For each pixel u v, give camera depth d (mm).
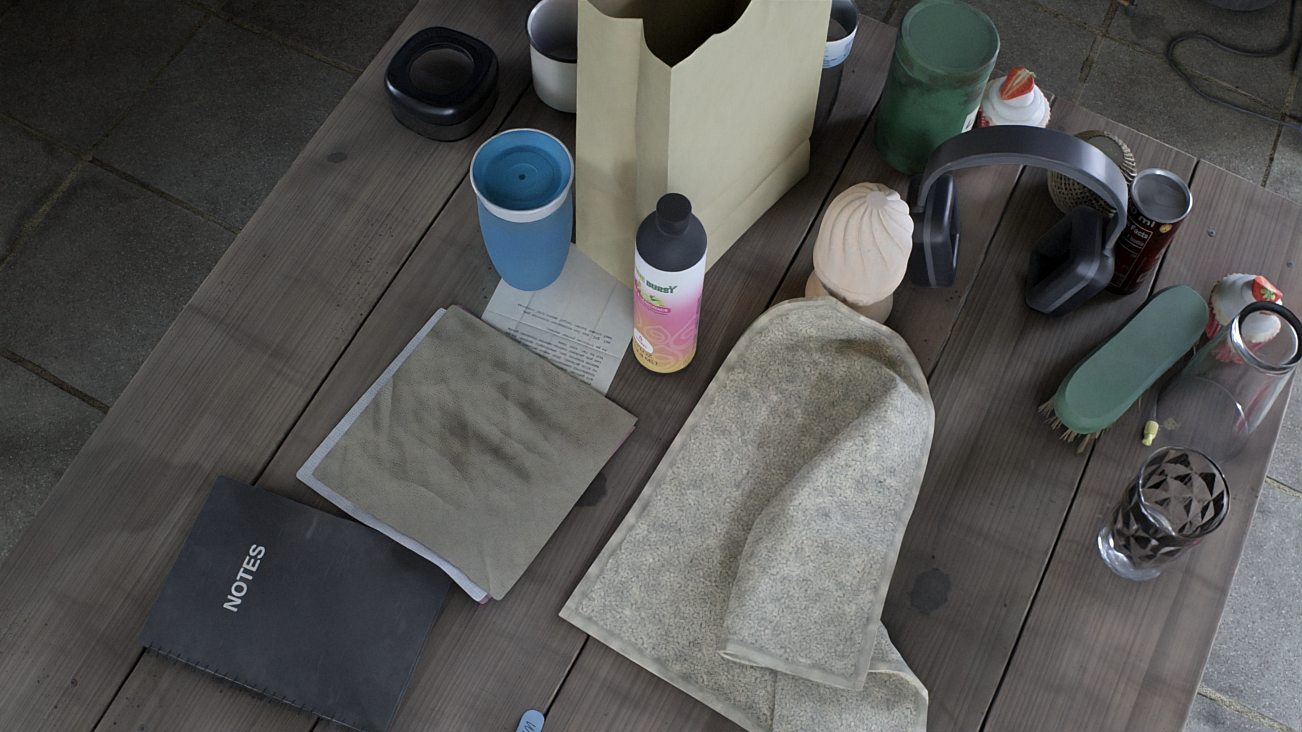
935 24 1154
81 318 2088
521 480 1112
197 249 2147
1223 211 1252
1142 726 1034
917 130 1203
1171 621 1073
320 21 2361
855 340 1171
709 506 1105
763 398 1149
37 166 2216
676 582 1076
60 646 1043
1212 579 1089
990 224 1237
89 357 2058
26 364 2049
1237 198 1259
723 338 1178
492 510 1100
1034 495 1119
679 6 1073
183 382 1148
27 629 1048
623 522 1097
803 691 1026
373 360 1162
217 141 2241
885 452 1102
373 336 1172
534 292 1194
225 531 1077
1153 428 1138
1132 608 1077
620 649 1051
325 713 1015
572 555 1088
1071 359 1177
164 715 1022
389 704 1019
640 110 985
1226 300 1154
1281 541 1964
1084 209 1137
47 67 2310
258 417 1135
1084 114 1297
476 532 1090
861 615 1045
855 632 1038
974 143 1060
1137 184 1119
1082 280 1124
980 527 1106
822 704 1020
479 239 1218
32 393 2028
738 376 1157
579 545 1092
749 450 1127
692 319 1089
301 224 1221
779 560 1056
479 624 1061
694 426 1136
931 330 1186
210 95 2284
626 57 961
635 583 1075
